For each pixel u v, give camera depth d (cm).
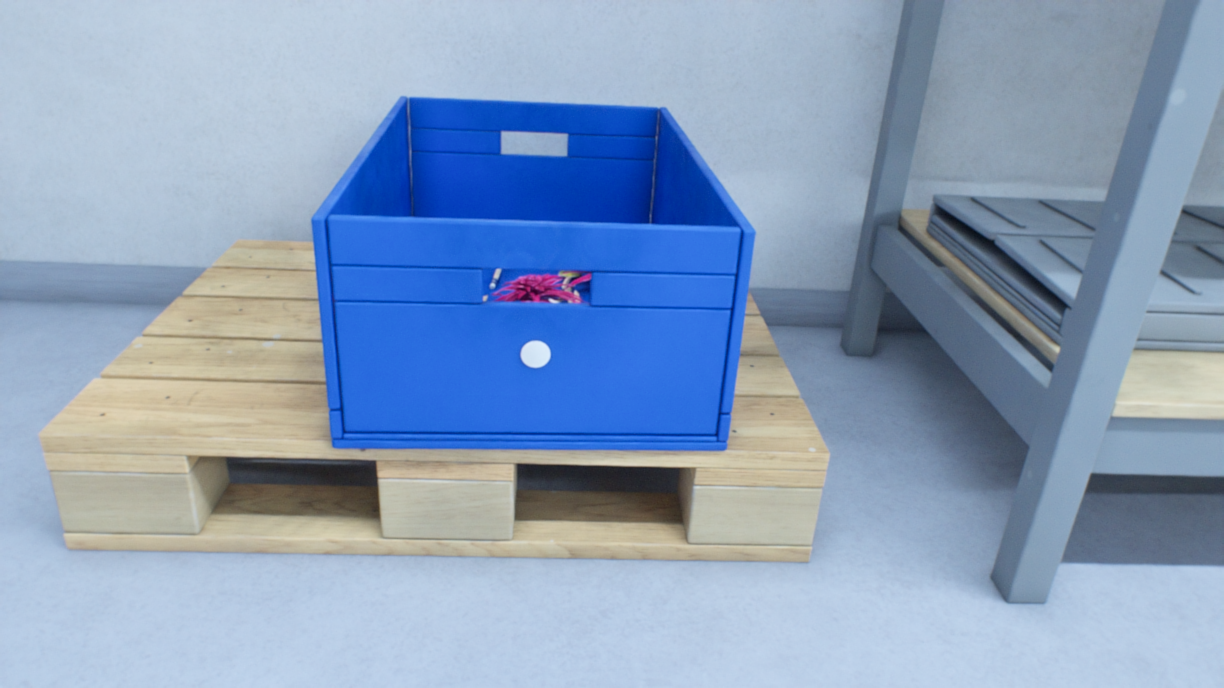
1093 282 81.5
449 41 136.3
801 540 97.9
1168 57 72.4
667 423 90.3
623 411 89.3
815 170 147.3
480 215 139.7
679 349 86.8
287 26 134.4
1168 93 72.3
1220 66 71.4
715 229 81.8
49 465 89.9
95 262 149.0
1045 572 93.3
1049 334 97.8
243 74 137.1
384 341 84.0
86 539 94.0
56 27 133.1
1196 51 70.8
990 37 139.3
